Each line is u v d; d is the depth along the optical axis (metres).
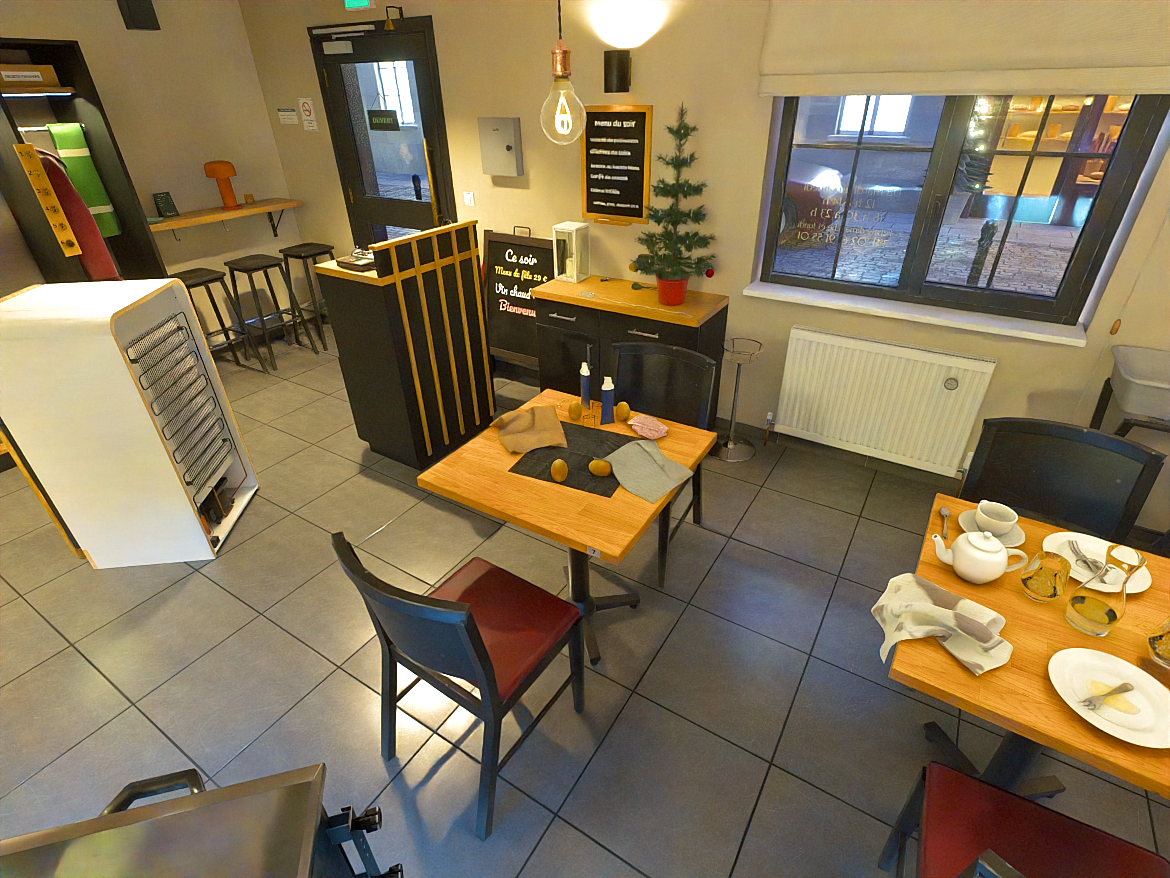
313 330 5.018
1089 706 1.091
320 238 4.701
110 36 3.512
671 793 1.698
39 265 3.478
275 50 4.045
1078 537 1.476
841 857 1.552
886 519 2.744
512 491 1.713
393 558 2.566
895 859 1.481
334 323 2.917
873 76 2.312
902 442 2.859
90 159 3.318
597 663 2.078
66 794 1.721
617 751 1.807
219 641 2.192
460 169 3.661
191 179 4.064
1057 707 1.100
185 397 2.478
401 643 1.423
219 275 3.847
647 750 1.809
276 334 4.870
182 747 1.839
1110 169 2.145
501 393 3.933
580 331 3.229
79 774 1.771
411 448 3.052
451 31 3.270
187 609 2.330
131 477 2.327
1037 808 1.215
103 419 2.192
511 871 1.535
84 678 2.061
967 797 1.234
